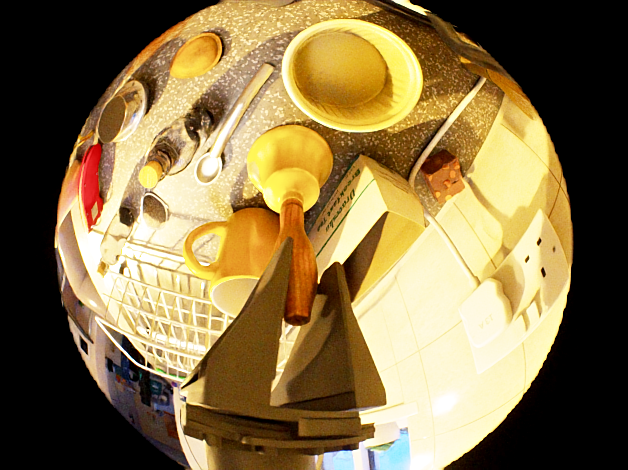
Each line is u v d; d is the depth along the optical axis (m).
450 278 0.255
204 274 0.194
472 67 0.116
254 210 0.246
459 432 0.130
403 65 0.120
